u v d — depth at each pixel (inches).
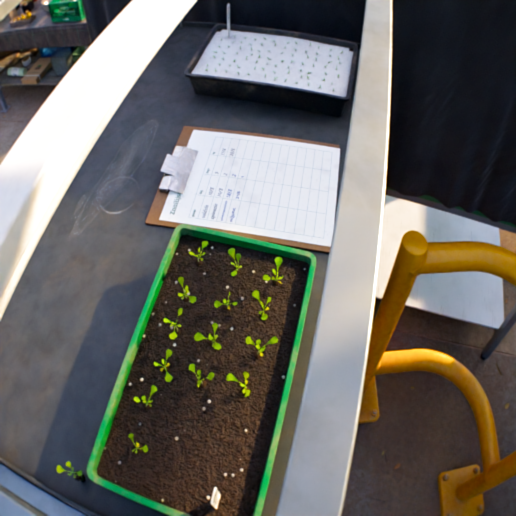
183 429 20.22
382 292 80.71
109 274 27.08
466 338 84.85
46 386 23.03
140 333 22.63
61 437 21.46
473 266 45.90
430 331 86.17
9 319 25.35
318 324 8.37
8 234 11.28
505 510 64.88
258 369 21.81
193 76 34.55
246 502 18.33
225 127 34.09
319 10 42.04
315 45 37.67
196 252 25.66
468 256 45.53
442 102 45.32
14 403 22.35
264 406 20.79
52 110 14.09
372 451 74.00
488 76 40.48
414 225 88.91
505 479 51.54
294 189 30.23
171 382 21.51
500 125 43.87
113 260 27.64
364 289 8.73
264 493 18.16
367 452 73.96
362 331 8.24
